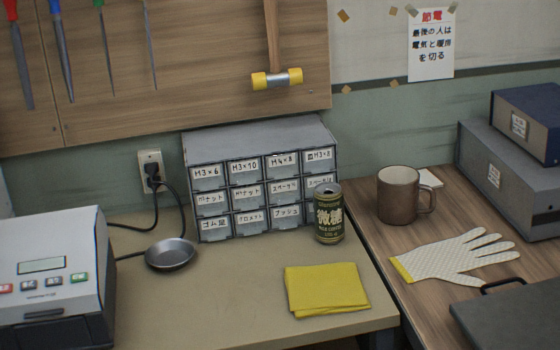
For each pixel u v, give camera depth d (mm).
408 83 1304
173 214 1267
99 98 1141
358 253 1122
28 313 860
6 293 866
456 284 1030
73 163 1209
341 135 1322
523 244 1118
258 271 1089
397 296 1015
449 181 1333
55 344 895
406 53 1273
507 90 1257
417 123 1351
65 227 943
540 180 1093
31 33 1056
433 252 1104
